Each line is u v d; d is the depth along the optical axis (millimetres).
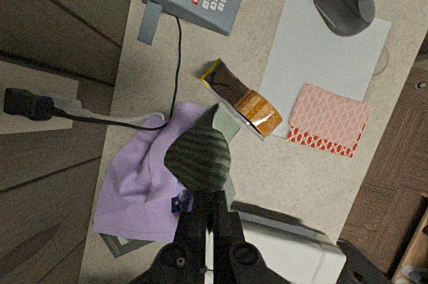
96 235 441
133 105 392
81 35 273
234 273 56
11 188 236
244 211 432
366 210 1403
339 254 371
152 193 373
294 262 369
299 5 360
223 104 392
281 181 420
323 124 393
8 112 174
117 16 339
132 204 404
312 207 431
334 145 402
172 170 139
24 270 289
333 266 371
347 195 426
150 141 378
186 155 127
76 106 220
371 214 1408
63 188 324
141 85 385
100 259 452
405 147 1325
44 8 213
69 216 361
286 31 367
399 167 1349
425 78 1248
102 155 409
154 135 386
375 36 369
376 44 371
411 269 1342
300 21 364
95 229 413
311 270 372
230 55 376
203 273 74
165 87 386
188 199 417
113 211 407
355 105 384
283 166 414
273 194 425
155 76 383
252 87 387
